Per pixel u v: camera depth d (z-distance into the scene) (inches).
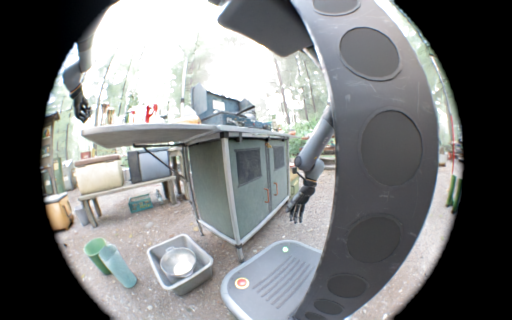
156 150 53.28
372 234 2.54
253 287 10.55
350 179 3.36
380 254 2.05
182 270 18.74
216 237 34.08
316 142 14.95
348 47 2.30
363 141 2.88
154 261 16.49
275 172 38.93
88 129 4.70
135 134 11.85
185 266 20.20
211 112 37.73
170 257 20.35
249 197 27.97
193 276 14.53
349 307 2.04
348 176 3.41
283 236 32.65
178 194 74.22
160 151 55.34
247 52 548.16
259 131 28.99
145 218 40.44
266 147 34.37
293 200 19.00
